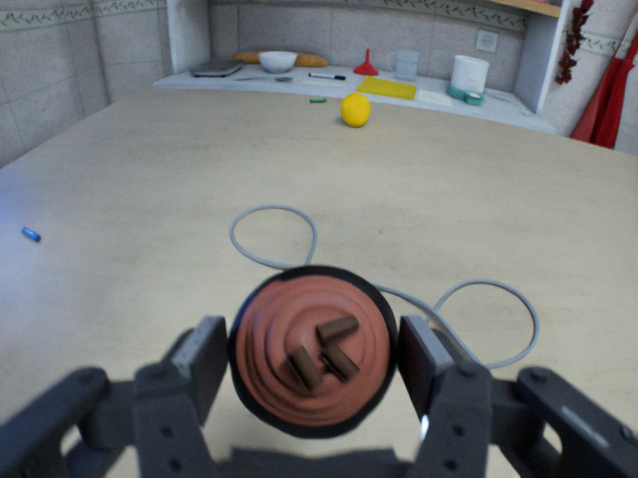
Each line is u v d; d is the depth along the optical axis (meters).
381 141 0.702
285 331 0.109
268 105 0.866
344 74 1.257
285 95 0.944
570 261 0.421
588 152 0.783
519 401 0.075
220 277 0.379
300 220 0.470
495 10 1.118
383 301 0.135
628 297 0.364
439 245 0.439
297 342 0.104
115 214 0.466
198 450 0.051
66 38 1.284
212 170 0.575
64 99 1.378
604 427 0.055
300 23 1.314
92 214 0.464
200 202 0.496
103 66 1.566
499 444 0.077
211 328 0.112
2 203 0.482
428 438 0.054
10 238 0.410
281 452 0.060
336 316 0.109
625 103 1.165
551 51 0.917
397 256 0.419
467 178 0.593
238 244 0.417
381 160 0.629
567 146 0.796
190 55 1.285
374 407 0.122
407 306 0.356
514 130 0.841
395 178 0.576
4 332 0.289
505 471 0.217
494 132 0.808
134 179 0.547
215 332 0.112
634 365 0.284
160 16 1.376
